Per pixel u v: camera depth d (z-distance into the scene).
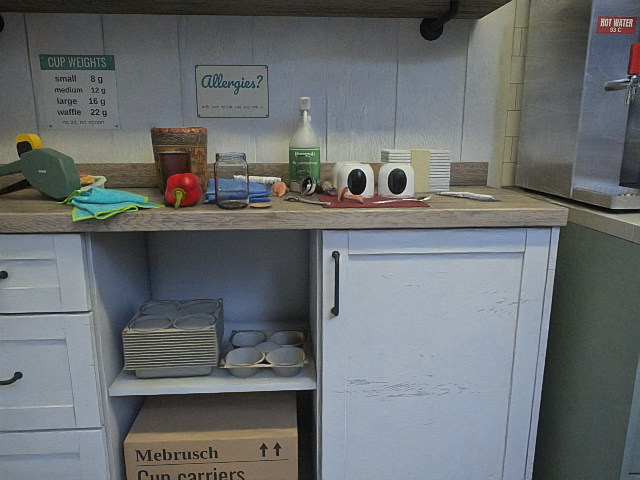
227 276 1.455
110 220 0.963
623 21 1.052
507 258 1.062
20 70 1.306
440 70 1.375
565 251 1.121
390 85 1.375
